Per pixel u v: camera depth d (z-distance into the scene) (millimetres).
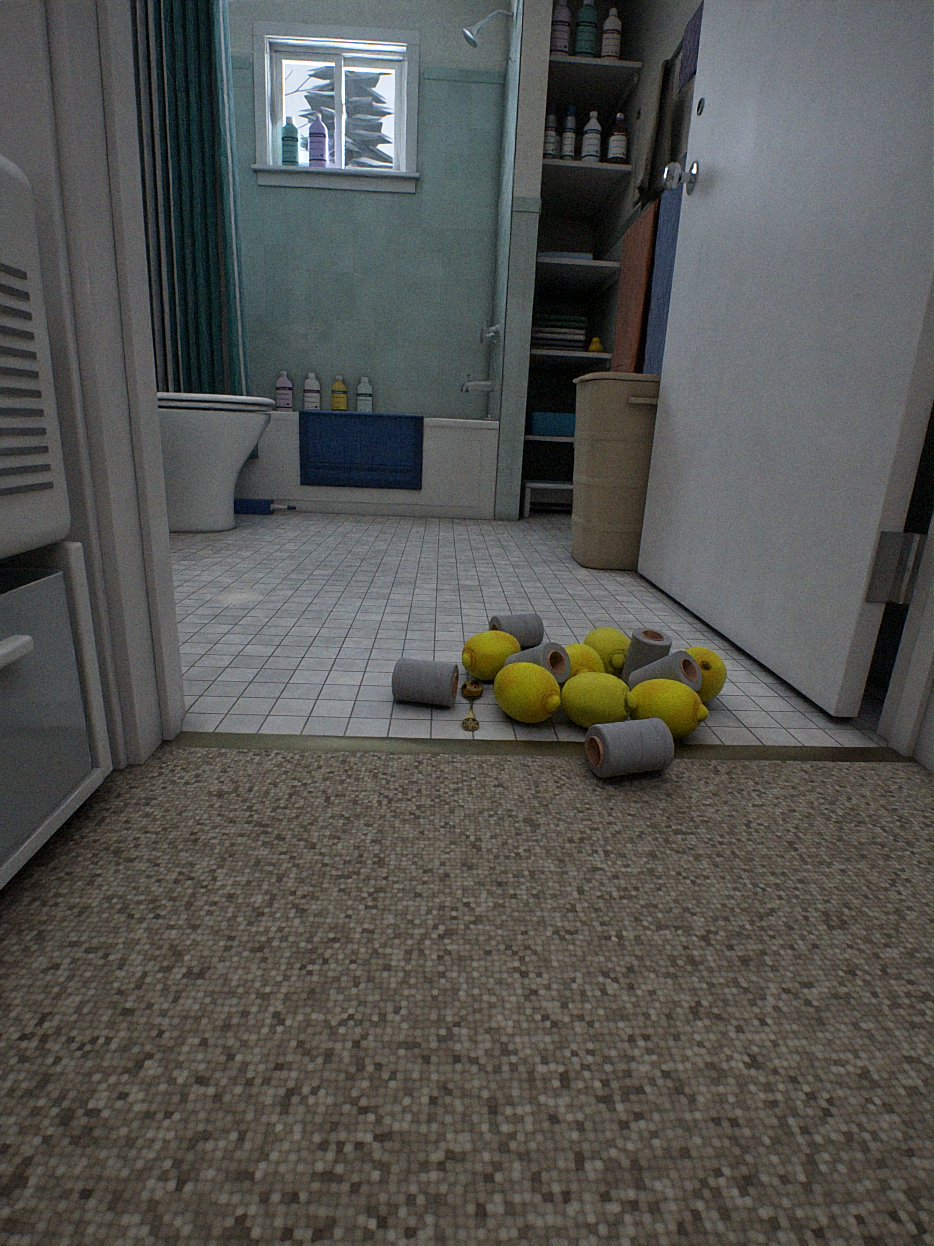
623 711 750
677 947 452
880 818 621
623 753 648
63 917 450
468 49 2743
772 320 1011
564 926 467
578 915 479
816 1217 290
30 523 468
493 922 468
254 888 490
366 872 515
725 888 514
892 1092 350
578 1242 278
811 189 904
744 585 1083
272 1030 374
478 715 811
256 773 652
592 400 1606
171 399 1834
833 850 568
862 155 789
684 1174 307
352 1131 321
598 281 2741
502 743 736
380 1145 315
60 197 498
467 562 1746
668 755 665
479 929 461
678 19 1918
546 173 2462
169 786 621
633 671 863
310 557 1716
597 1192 298
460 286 3028
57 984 395
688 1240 280
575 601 1390
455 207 2927
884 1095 348
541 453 3275
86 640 551
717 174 1231
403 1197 293
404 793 630
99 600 591
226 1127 319
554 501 2899
